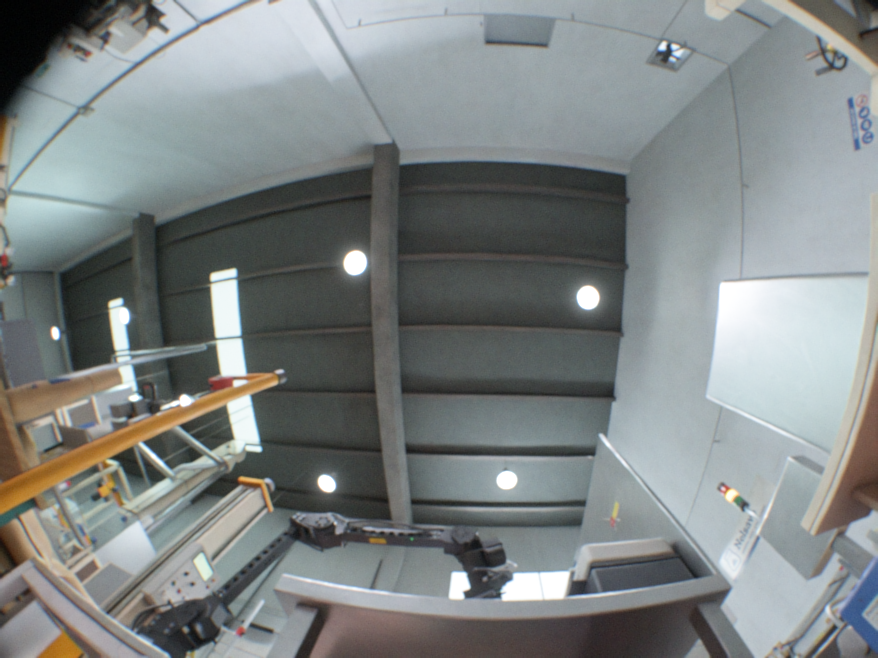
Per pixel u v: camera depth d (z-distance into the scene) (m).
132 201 4.671
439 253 6.952
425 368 7.816
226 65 2.187
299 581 0.367
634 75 3.038
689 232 4.227
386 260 6.182
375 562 7.529
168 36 1.268
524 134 5.317
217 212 6.379
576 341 7.552
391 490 7.905
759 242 2.775
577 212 6.576
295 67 2.715
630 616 0.344
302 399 8.112
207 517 1.533
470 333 7.538
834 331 0.254
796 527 0.819
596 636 0.357
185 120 2.927
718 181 3.255
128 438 0.691
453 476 8.752
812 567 0.702
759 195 2.582
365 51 2.726
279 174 5.965
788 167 2.024
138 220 5.448
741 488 3.263
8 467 0.369
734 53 1.963
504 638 0.355
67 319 6.953
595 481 0.971
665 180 4.625
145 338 6.617
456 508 8.837
